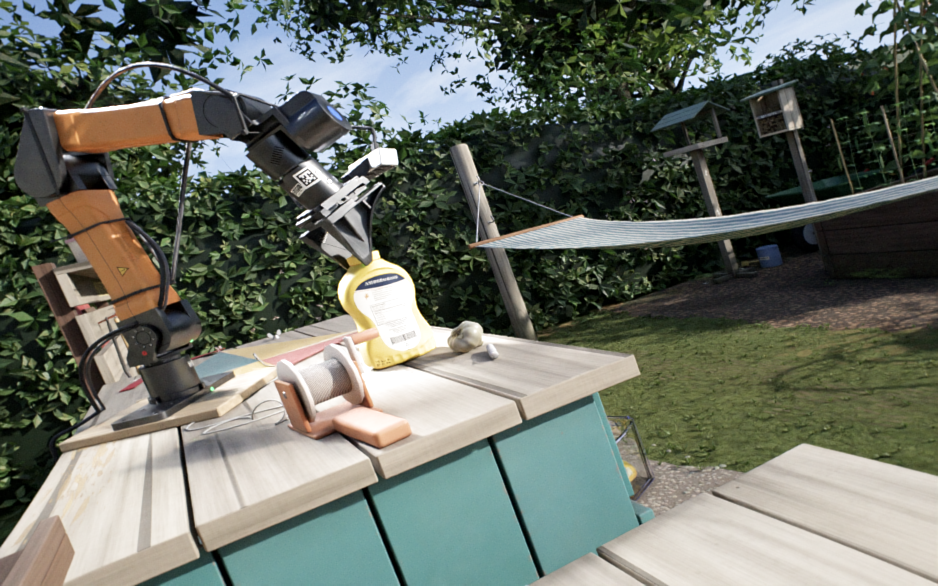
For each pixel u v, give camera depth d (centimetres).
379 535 53.3
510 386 60.0
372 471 50.5
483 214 408.0
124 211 365.9
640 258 513.9
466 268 451.5
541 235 358.9
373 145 85.0
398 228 425.1
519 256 470.4
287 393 60.2
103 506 55.0
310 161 78.7
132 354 83.7
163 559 44.2
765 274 472.0
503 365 68.5
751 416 232.8
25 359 341.0
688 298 454.3
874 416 210.6
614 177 504.3
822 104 598.7
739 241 556.7
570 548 60.6
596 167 497.0
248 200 400.9
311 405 58.7
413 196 435.8
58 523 34.3
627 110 510.6
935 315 294.6
